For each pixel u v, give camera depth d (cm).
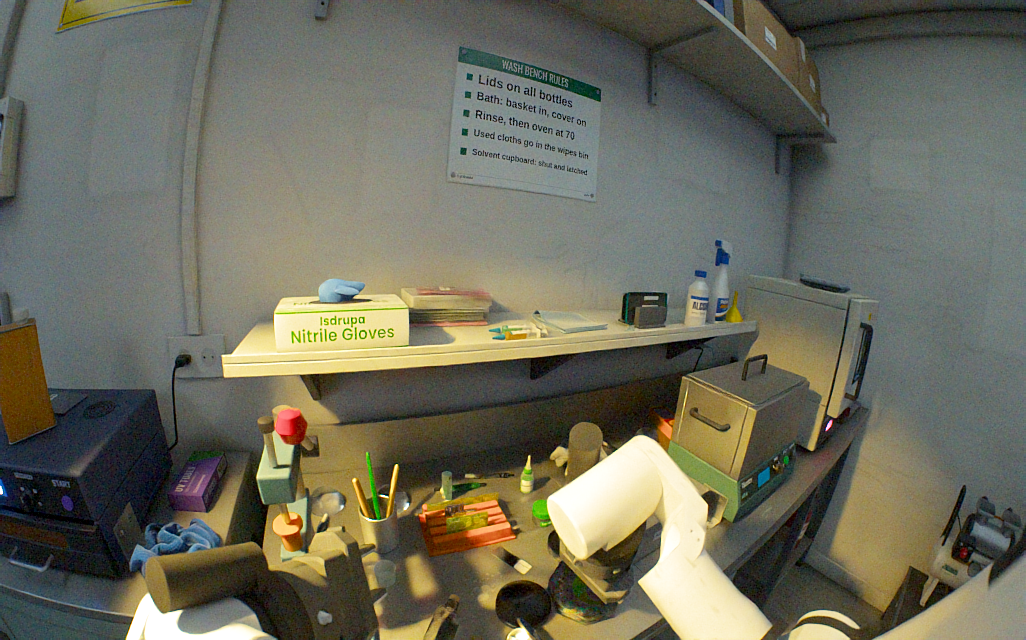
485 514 62.2
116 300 47.3
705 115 114.6
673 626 24.3
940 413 87.2
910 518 92.6
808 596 117.5
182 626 12.0
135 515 33.7
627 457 33.3
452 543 58.4
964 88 62.7
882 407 114.1
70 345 41.0
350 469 77.2
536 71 82.8
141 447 40.2
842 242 132.7
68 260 38.7
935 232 89.3
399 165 73.6
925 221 93.2
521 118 83.8
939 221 86.9
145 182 47.1
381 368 53.4
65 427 27.5
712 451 70.5
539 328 73.8
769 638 19.2
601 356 110.4
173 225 52.4
